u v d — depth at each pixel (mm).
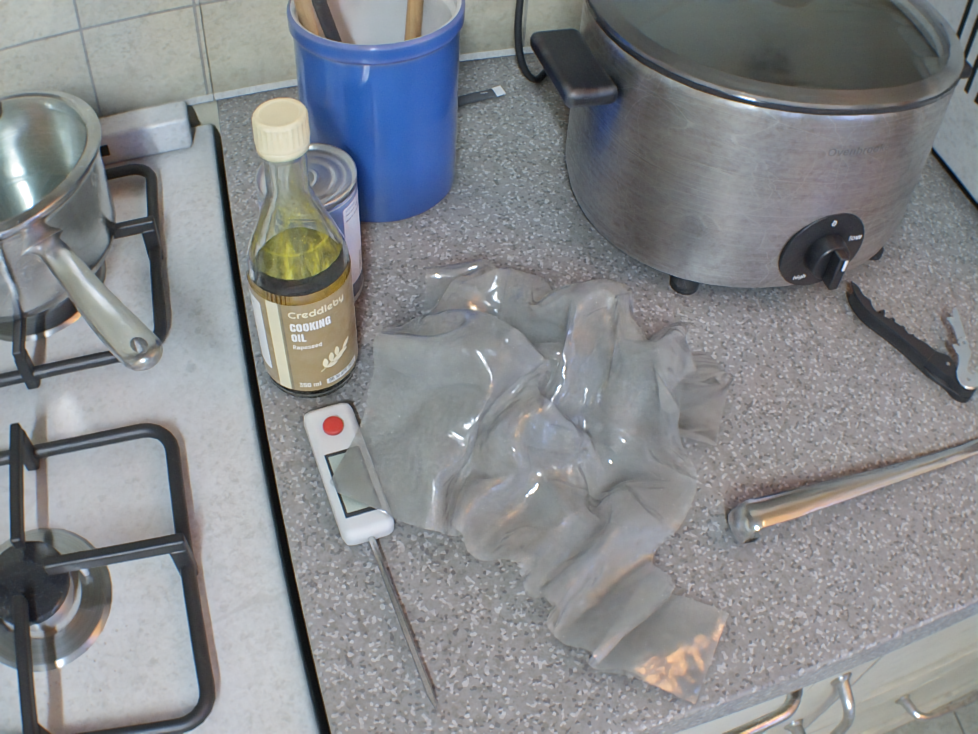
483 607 536
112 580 556
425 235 718
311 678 597
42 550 538
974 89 726
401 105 641
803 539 568
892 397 639
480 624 529
